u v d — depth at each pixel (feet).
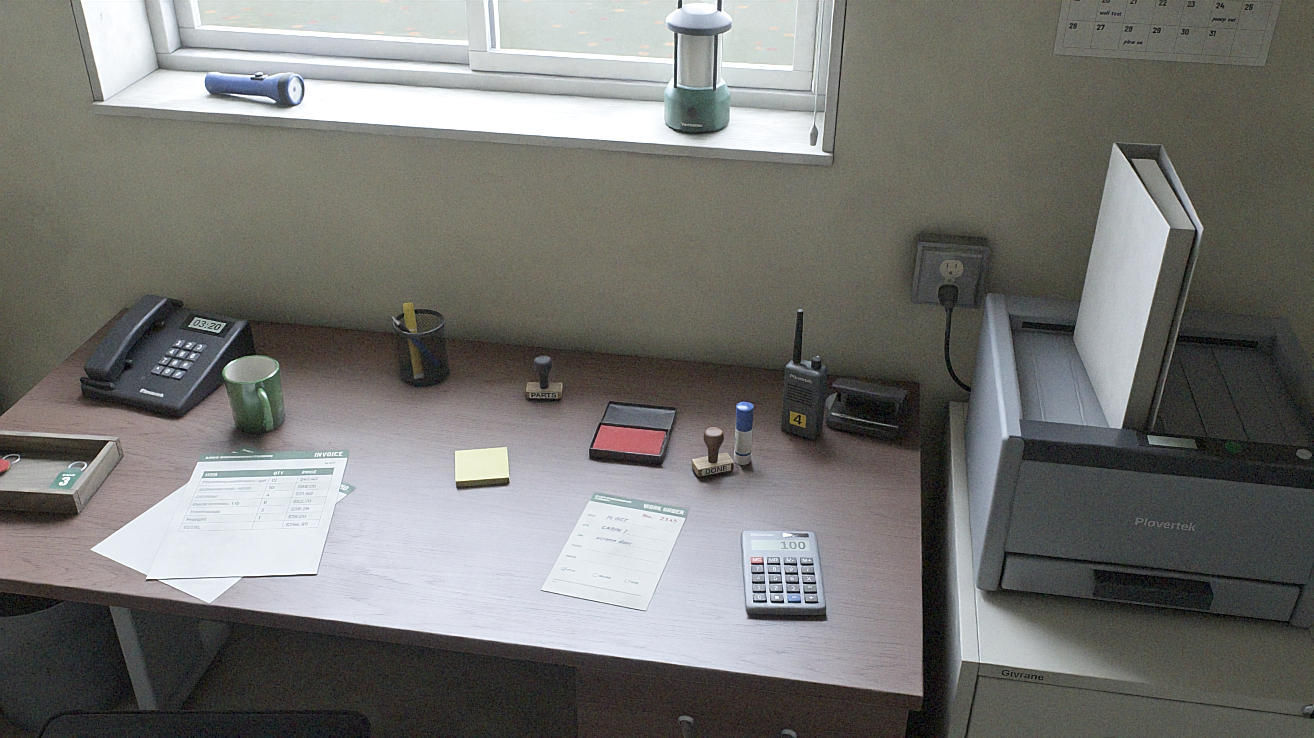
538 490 5.812
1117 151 5.240
